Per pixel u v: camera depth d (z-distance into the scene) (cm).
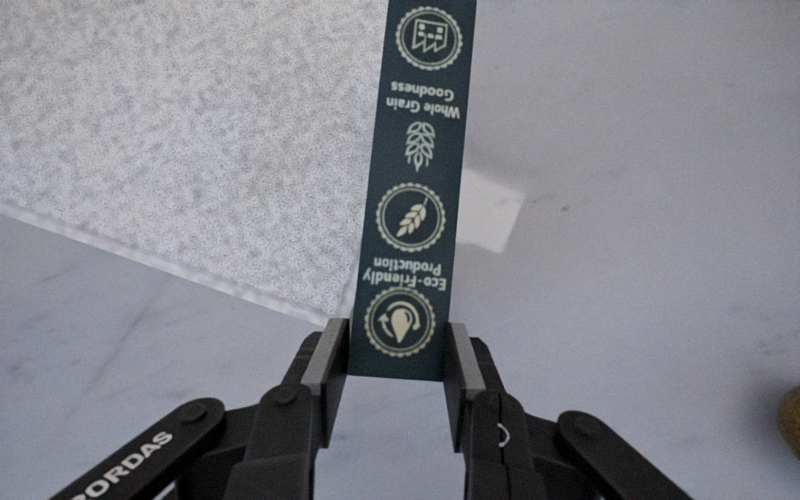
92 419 24.8
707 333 25.3
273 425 7.2
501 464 6.5
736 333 25.3
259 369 25.1
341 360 10.9
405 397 24.9
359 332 11.9
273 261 25.5
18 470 24.4
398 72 12.7
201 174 26.2
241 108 26.8
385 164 12.4
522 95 27.3
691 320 25.4
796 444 21.0
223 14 27.6
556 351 25.2
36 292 25.7
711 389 24.9
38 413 24.8
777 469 24.3
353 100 26.8
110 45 27.4
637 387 24.9
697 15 28.0
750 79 27.4
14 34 27.5
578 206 26.3
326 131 26.6
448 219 12.5
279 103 26.8
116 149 26.5
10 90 27.0
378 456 24.5
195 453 6.8
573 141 26.9
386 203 12.3
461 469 24.4
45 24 27.6
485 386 9.4
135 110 26.8
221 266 25.5
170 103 26.9
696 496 24.1
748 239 26.0
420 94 12.7
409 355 12.0
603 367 25.1
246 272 25.4
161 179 26.2
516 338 25.3
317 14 27.6
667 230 26.1
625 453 6.9
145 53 27.3
